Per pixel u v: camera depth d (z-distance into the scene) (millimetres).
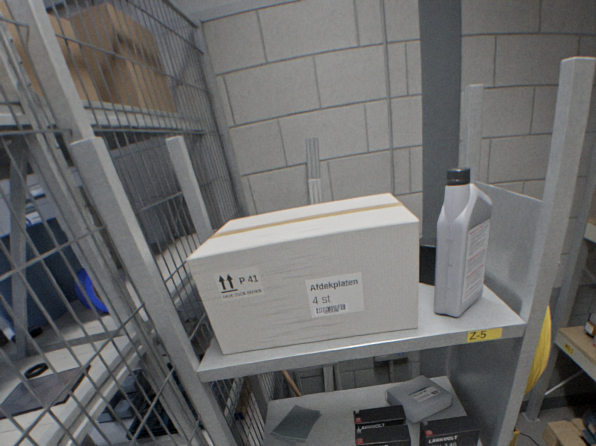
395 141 1487
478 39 1214
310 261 599
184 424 914
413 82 1330
